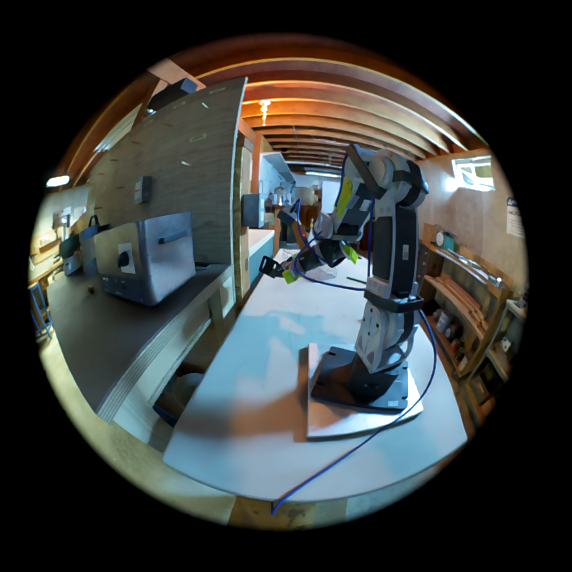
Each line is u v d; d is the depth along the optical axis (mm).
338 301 572
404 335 192
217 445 159
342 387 253
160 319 275
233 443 169
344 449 153
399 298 201
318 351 351
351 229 350
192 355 776
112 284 289
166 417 564
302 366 329
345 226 347
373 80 442
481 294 704
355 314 501
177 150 429
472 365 546
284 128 2160
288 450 164
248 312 502
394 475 61
